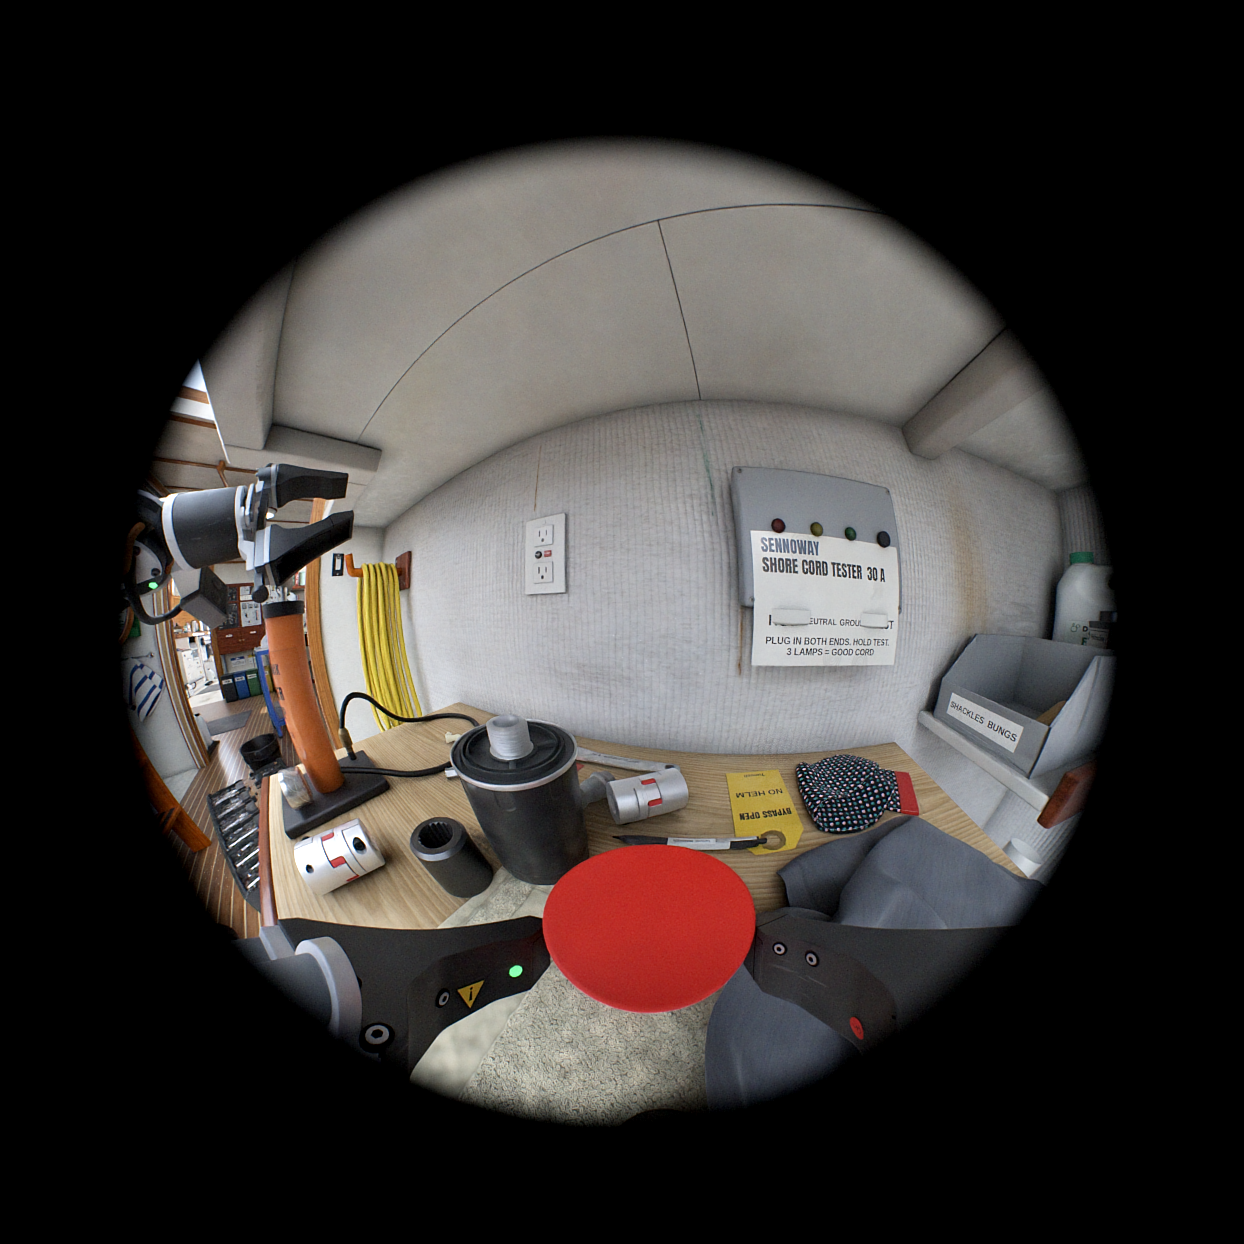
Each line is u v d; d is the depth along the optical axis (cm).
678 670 32.1
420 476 37.7
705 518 28.6
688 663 31.6
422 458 31.5
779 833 15.0
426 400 17.8
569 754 13.6
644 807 19.0
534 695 40.4
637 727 35.0
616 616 34.0
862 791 14.7
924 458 12.8
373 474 23.9
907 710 19.8
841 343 7.3
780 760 26.6
